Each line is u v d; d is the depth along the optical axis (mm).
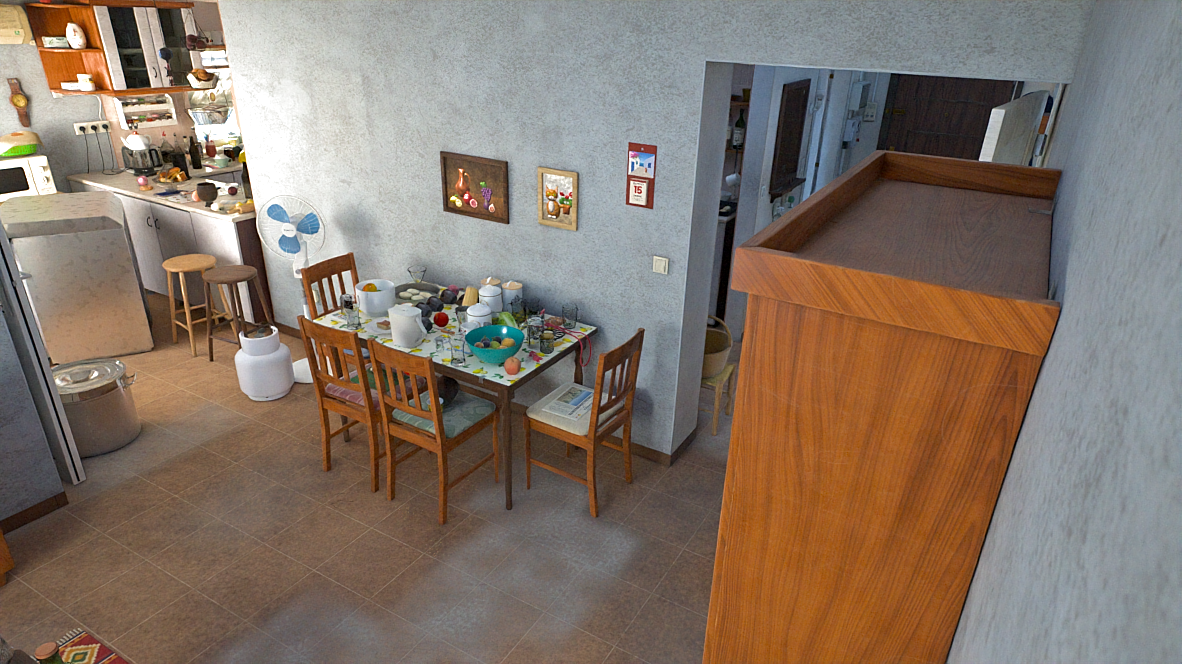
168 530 3395
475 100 3786
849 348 923
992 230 1275
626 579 3195
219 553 3265
